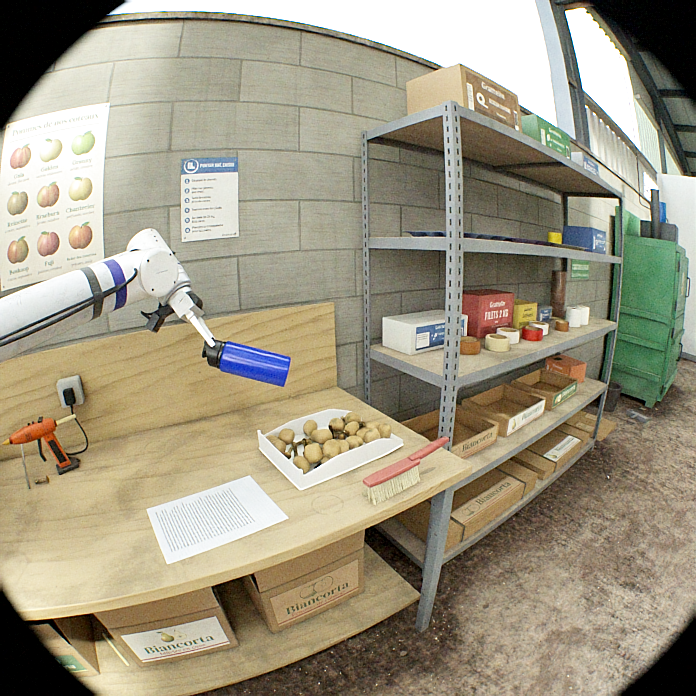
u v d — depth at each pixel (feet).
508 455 5.202
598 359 11.363
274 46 3.544
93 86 2.534
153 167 3.321
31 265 2.770
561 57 7.367
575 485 6.816
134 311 3.647
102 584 1.673
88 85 2.490
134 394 3.609
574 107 8.467
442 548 3.509
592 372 11.240
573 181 6.043
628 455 7.535
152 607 2.525
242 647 3.190
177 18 2.705
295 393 4.767
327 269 4.889
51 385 3.008
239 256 4.197
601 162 8.952
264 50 3.501
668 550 4.329
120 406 3.536
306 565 3.422
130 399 3.592
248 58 3.440
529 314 6.346
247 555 2.171
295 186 4.336
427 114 3.396
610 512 5.766
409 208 5.371
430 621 4.205
